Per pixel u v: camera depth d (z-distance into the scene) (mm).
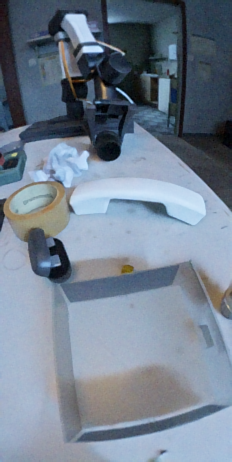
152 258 261
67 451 101
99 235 296
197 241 276
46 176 403
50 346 186
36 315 212
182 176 403
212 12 1149
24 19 1091
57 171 380
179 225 301
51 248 247
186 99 2204
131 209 333
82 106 602
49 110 2044
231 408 117
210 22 1287
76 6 1103
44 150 558
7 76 1434
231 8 1021
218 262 247
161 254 265
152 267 252
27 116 2024
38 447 101
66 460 93
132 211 329
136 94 4909
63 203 288
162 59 3736
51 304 222
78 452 101
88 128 454
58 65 1651
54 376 162
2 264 266
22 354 177
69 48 428
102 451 102
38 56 1507
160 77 3382
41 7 1021
